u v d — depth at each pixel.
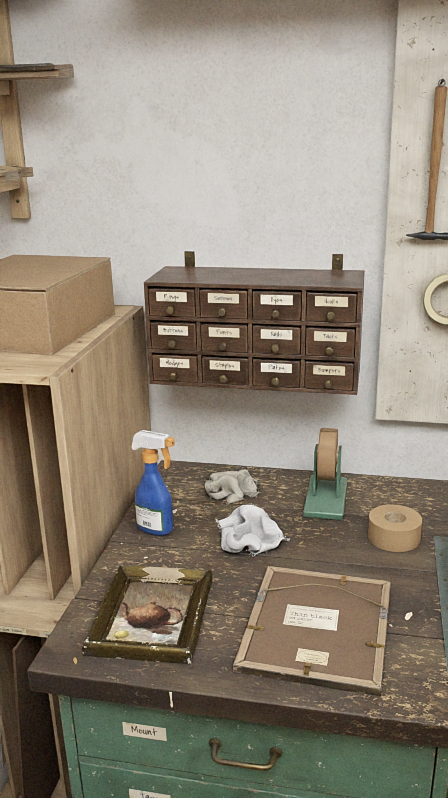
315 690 1.141
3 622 1.557
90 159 1.680
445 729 1.071
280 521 1.607
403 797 1.177
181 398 1.854
